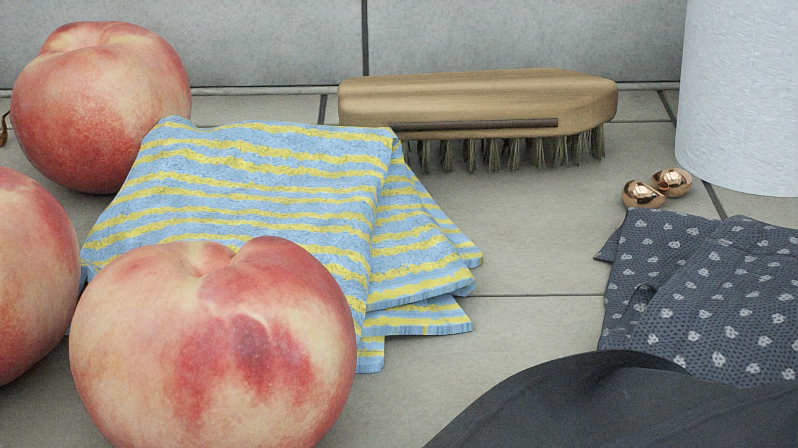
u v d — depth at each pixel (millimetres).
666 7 787
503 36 794
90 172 645
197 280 438
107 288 439
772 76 643
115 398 432
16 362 494
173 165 614
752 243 562
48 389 518
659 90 806
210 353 418
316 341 432
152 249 453
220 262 464
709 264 548
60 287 505
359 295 538
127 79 635
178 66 672
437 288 558
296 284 438
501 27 791
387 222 599
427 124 672
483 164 708
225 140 628
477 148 728
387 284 557
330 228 567
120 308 433
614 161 710
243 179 611
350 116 675
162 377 423
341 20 789
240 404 421
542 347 542
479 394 512
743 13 638
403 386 517
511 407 475
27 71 646
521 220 647
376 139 627
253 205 590
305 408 432
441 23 790
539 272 600
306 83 806
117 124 632
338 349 441
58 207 515
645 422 469
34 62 651
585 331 553
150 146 630
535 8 787
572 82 700
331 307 444
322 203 590
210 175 612
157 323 427
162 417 426
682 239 611
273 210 585
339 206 584
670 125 755
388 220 601
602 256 608
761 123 654
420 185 664
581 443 474
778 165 661
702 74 669
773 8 630
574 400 494
